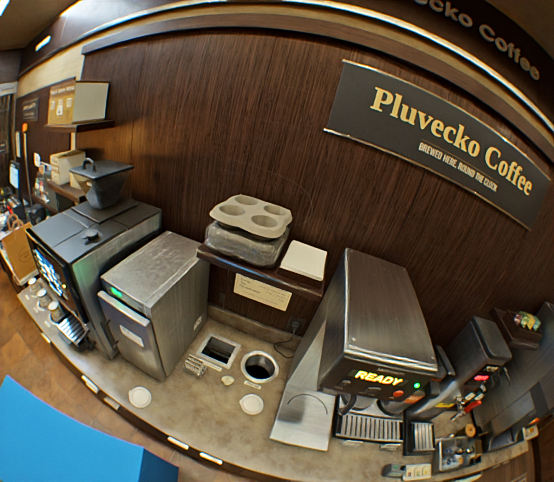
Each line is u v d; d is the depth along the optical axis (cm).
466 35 35.9
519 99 38.3
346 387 42.6
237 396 81.7
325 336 57.6
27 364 96.2
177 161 84.1
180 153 82.3
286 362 102.5
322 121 65.5
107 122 78.8
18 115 104.9
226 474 97.3
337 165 70.3
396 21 42.7
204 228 94.1
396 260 78.2
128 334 63.6
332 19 50.2
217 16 52.7
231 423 70.3
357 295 53.1
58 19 55.3
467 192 60.3
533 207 49.8
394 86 53.0
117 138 86.5
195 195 88.5
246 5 52.8
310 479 53.1
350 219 76.8
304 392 86.1
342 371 40.3
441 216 66.8
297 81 61.6
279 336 107.4
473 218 62.9
